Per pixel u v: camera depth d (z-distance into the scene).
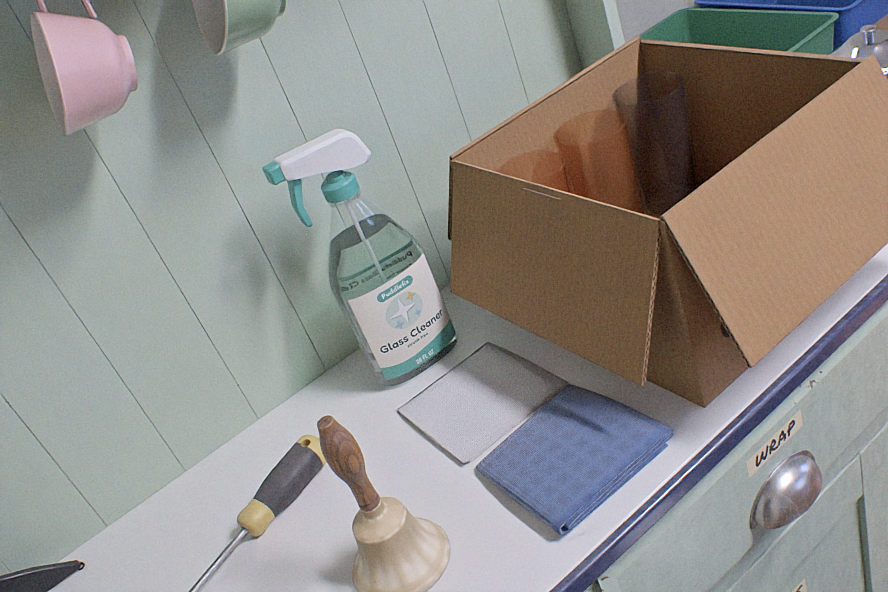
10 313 0.738
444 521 0.713
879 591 1.017
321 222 0.887
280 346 0.901
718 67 0.860
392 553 0.654
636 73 0.937
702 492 0.707
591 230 0.690
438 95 0.925
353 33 0.848
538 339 0.871
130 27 0.729
